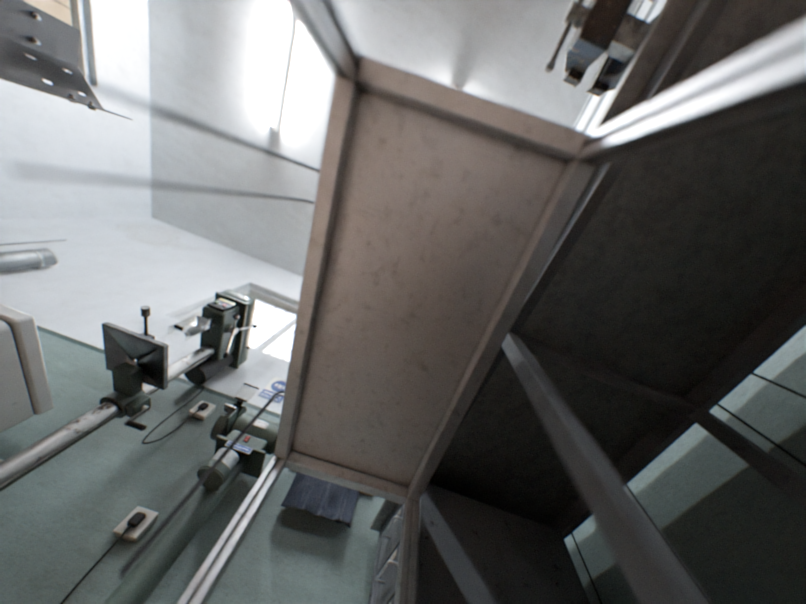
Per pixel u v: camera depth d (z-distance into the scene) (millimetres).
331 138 460
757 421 720
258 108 2861
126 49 2595
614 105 545
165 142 3086
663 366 747
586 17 552
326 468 804
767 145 544
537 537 917
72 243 2312
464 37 2474
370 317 624
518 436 894
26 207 2355
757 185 570
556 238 483
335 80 428
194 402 1439
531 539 903
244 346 1687
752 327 682
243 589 910
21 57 147
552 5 2335
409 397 700
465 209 515
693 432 843
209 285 2521
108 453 1105
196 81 2826
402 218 533
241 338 1618
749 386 761
